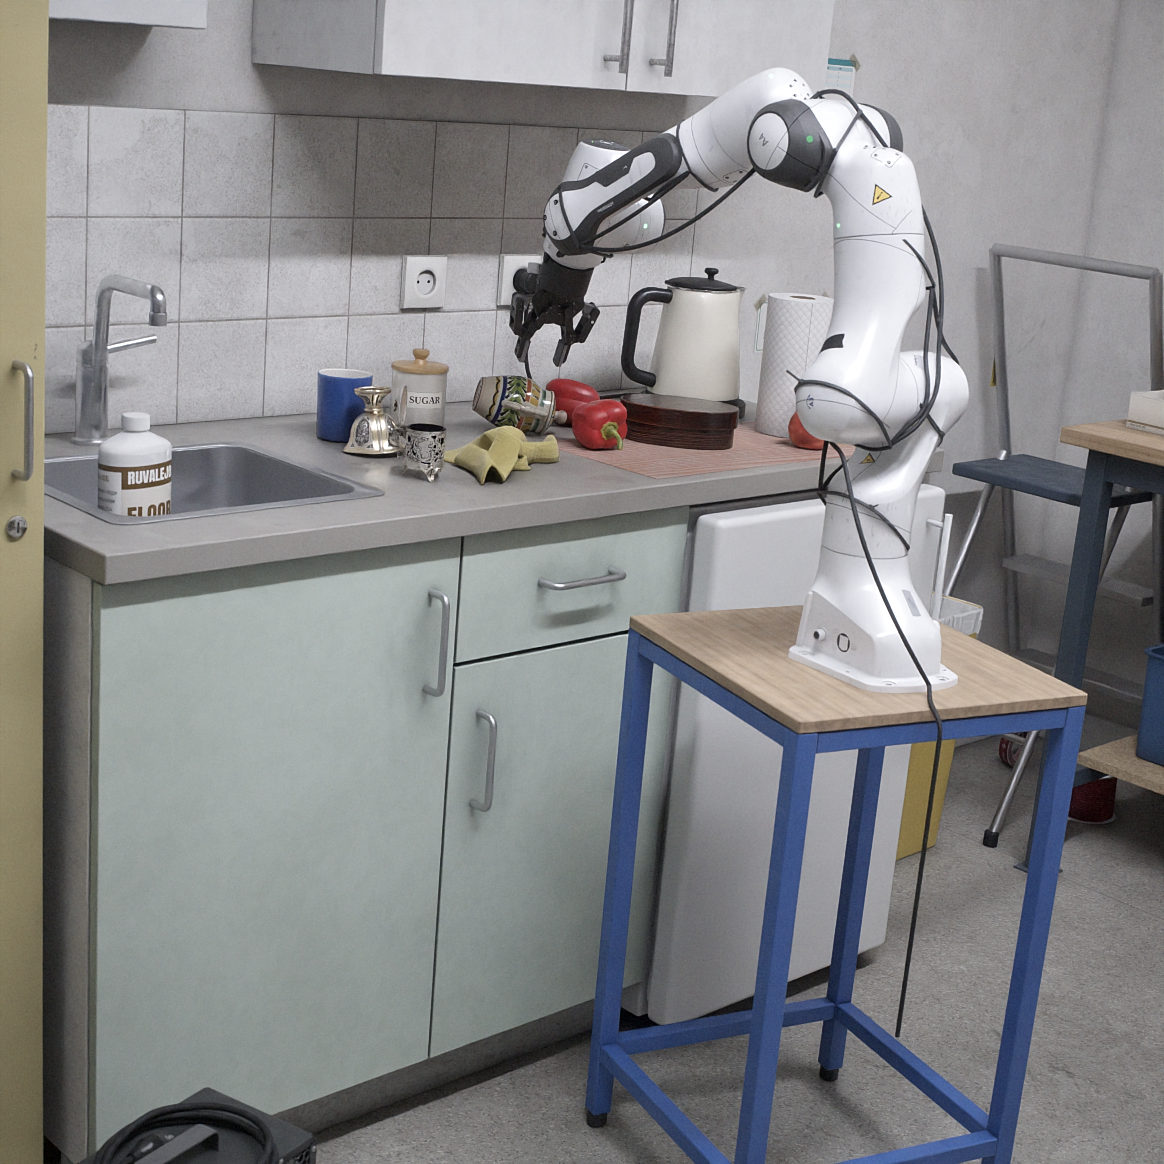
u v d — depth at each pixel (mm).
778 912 2238
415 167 2965
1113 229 4222
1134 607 4304
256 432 2780
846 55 3581
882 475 2353
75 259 2616
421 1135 2661
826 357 2288
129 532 2183
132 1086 2318
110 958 2248
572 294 2788
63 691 2207
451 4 2561
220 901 2339
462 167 3027
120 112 2605
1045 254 3847
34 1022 2273
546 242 2769
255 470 2653
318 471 2555
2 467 2064
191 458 2640
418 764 2505
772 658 2398
